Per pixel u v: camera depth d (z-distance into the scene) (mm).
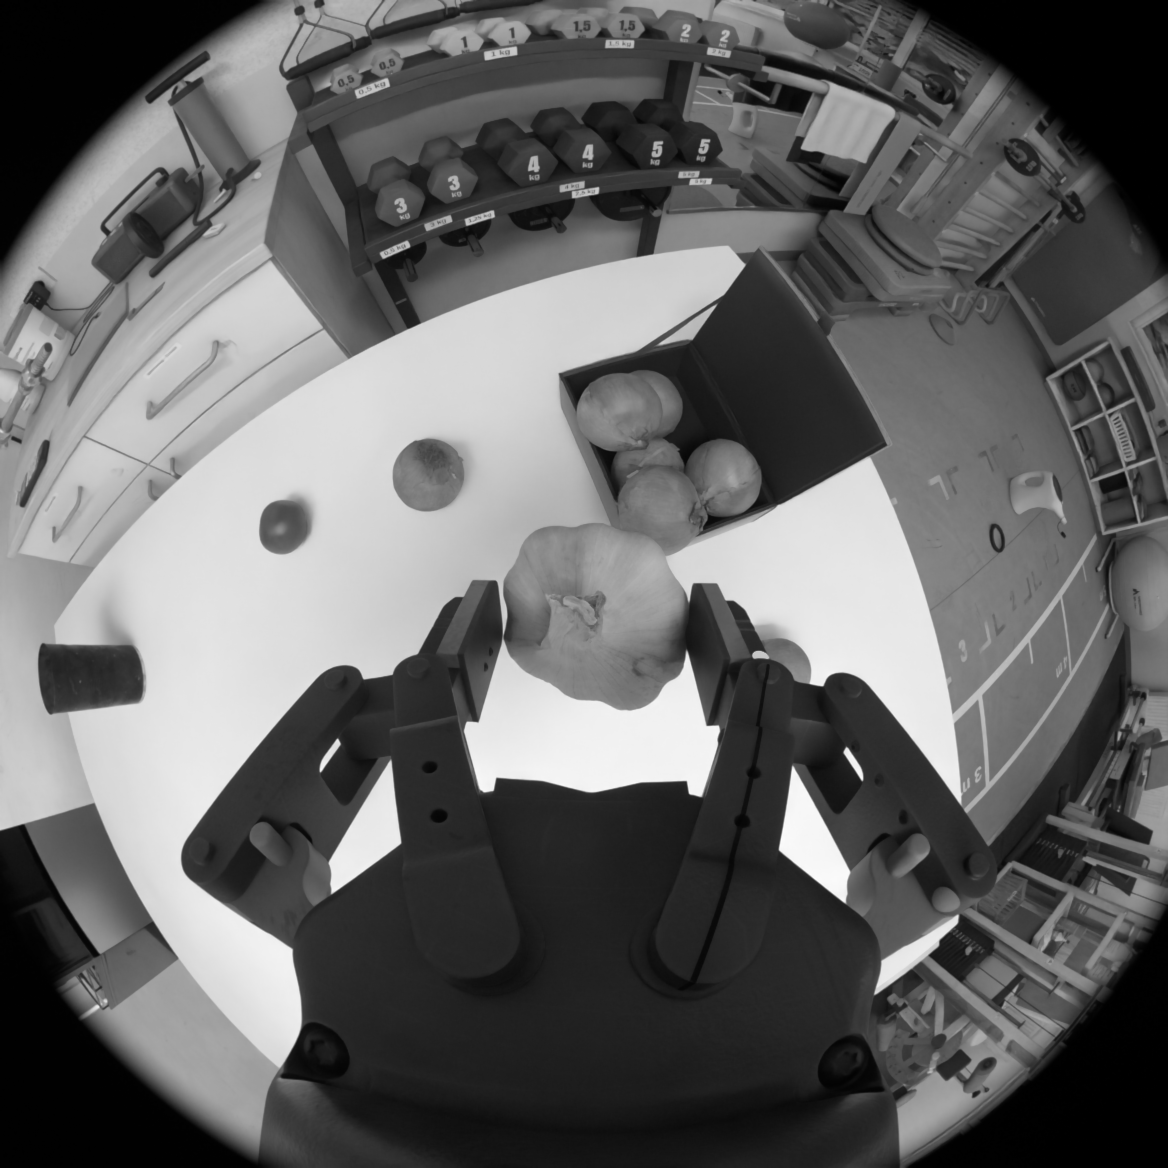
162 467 482
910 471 1212
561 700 425
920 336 1290
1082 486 1281
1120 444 861
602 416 329
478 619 103
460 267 945
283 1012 344
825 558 446
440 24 195
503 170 463
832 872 408
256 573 429
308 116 197
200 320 310
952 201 701
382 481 443
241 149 240
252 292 332
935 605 1167
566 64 376
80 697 258
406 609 430
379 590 431
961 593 1175
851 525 451
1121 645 1194
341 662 422
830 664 435
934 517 1198
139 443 395
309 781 62
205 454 542
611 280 477
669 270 482
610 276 478
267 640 422
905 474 1210
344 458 445
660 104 451
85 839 363
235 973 349
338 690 77
